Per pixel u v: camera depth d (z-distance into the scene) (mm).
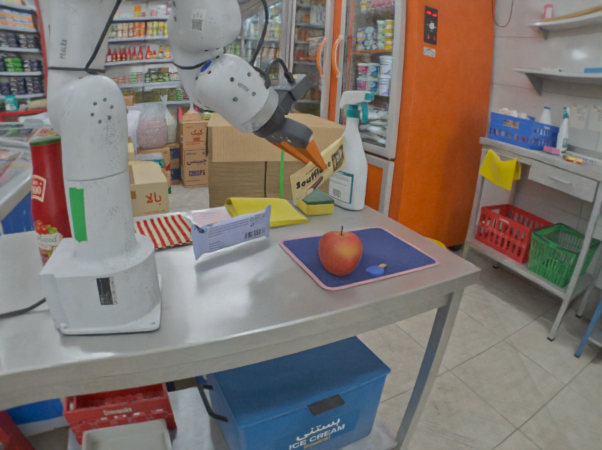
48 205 443
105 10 369
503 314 1724
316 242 645
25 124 1733
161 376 400
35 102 2884
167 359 368
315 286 510
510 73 1915
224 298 466
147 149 3193
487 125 2183
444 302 604
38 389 327
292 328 431
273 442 626
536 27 1592
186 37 390
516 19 1761
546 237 1675
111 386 372
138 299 384
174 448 714
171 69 4863
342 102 797
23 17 3434
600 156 1476
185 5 356
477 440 994
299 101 3121
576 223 1679
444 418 1105
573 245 1665
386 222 771
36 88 3777
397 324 1654
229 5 372
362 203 827
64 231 470
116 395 825
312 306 462
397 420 1111
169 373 404
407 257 606
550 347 1434
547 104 1727
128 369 349
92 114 301
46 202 440
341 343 795
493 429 1030
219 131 1527
